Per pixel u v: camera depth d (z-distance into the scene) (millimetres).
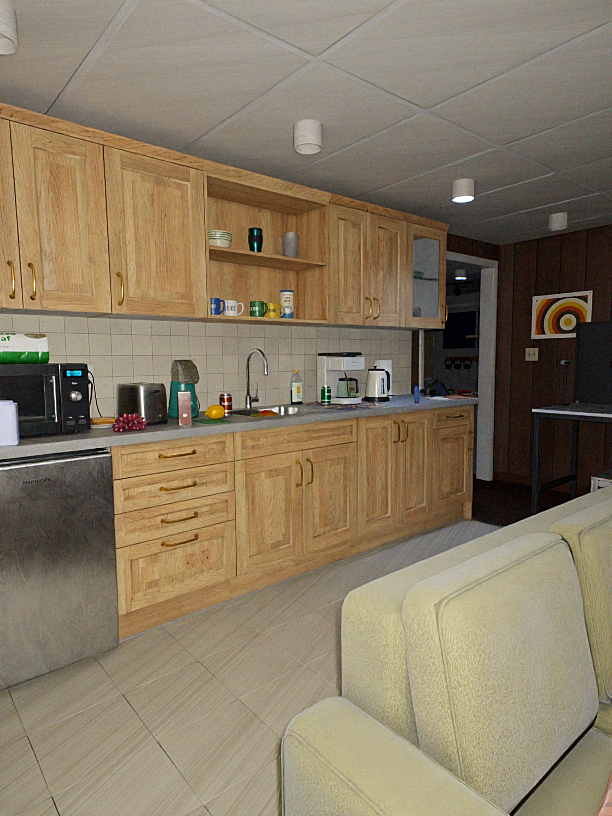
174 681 1970
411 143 2546
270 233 3185
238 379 3135
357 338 3765
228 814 1406
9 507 1843
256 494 2573
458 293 7419
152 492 2224
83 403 2137
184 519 2275
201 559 2397
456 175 3004
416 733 911
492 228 4261
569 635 1038
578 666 1038
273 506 2646
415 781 762
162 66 1870
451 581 898
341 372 3462
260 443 2568
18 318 2367
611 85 2050
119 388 2439
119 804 1445
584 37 1738
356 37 1710
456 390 8969
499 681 863
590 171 2988
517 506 4180
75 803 1452
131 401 2354
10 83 1990
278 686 1930
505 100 2142
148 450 2198
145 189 2382
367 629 912
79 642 2030
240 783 1504
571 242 4422
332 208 3112
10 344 2060
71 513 1977
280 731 1703
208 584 2429
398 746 829
